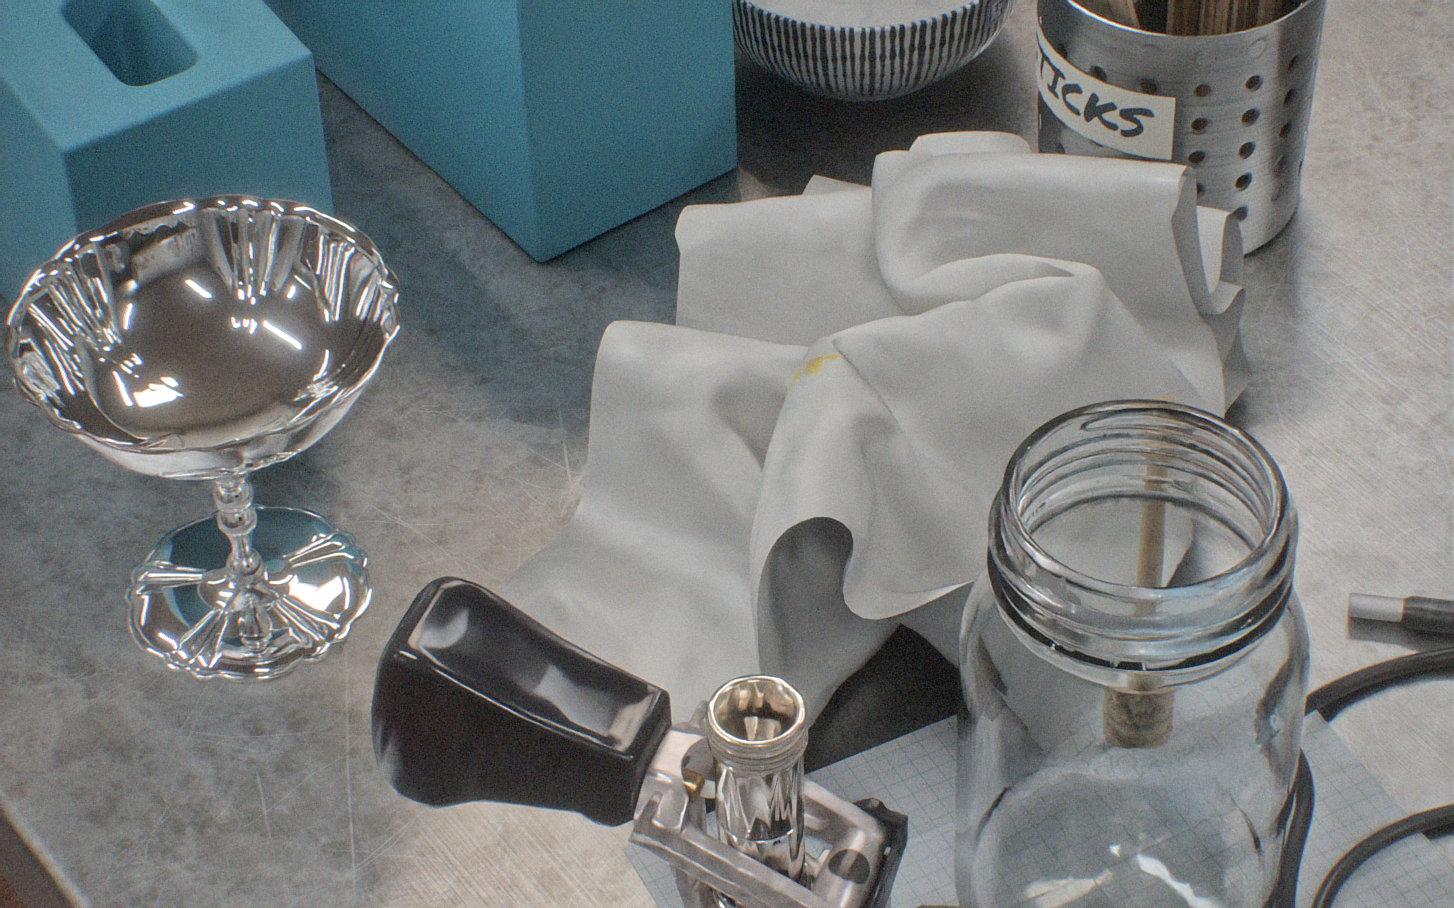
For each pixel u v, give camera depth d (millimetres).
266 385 897
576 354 1004
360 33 1068
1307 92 1007
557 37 987
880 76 1059
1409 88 1089
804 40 1051
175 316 909
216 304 911
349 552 941
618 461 939
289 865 865
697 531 931
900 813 796
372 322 884
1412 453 966
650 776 776
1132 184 908
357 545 947
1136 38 970
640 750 773
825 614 886
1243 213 1017
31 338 876
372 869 863
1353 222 1041
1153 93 994
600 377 937
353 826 874
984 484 908
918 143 965
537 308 1020
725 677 899
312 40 1101
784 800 768
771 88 1096
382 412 988
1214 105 983
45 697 909
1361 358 995
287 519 950
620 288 1026
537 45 984
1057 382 896
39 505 963
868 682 906
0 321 1021
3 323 1021
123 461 850
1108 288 903
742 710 773
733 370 924
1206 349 948
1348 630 916
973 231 938
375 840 870
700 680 897
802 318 980
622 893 856
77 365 889
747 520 914
